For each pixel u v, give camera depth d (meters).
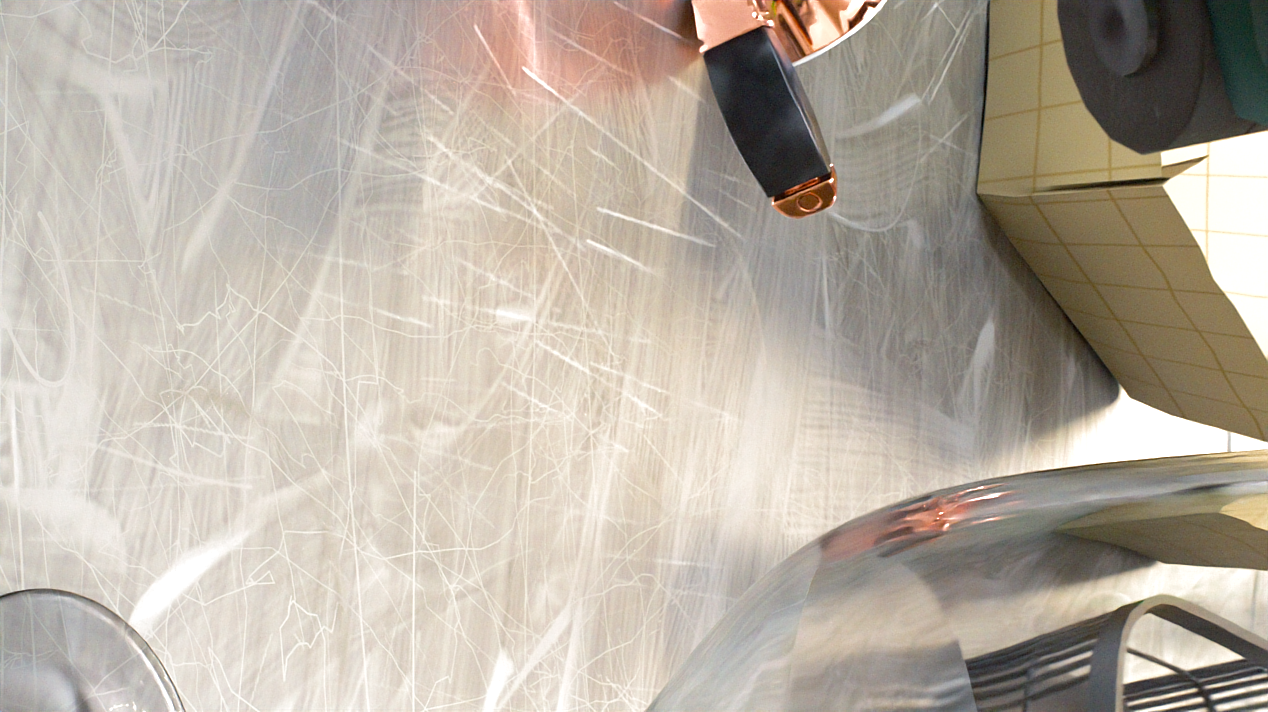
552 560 0.411
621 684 0.426
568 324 0.426
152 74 0.333
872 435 0.541
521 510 0.404
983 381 0.609
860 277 0.547
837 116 0.547
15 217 0.305
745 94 0.430
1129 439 0.713
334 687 0.351
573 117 0.438
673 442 0.456
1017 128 0.620
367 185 0.376
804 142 0.430
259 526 0.341
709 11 0.434
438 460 0.384
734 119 0.432
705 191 0.482
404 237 0.384
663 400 0.454
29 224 0.307
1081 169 0.595
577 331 0.429
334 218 0.367
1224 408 0.686
